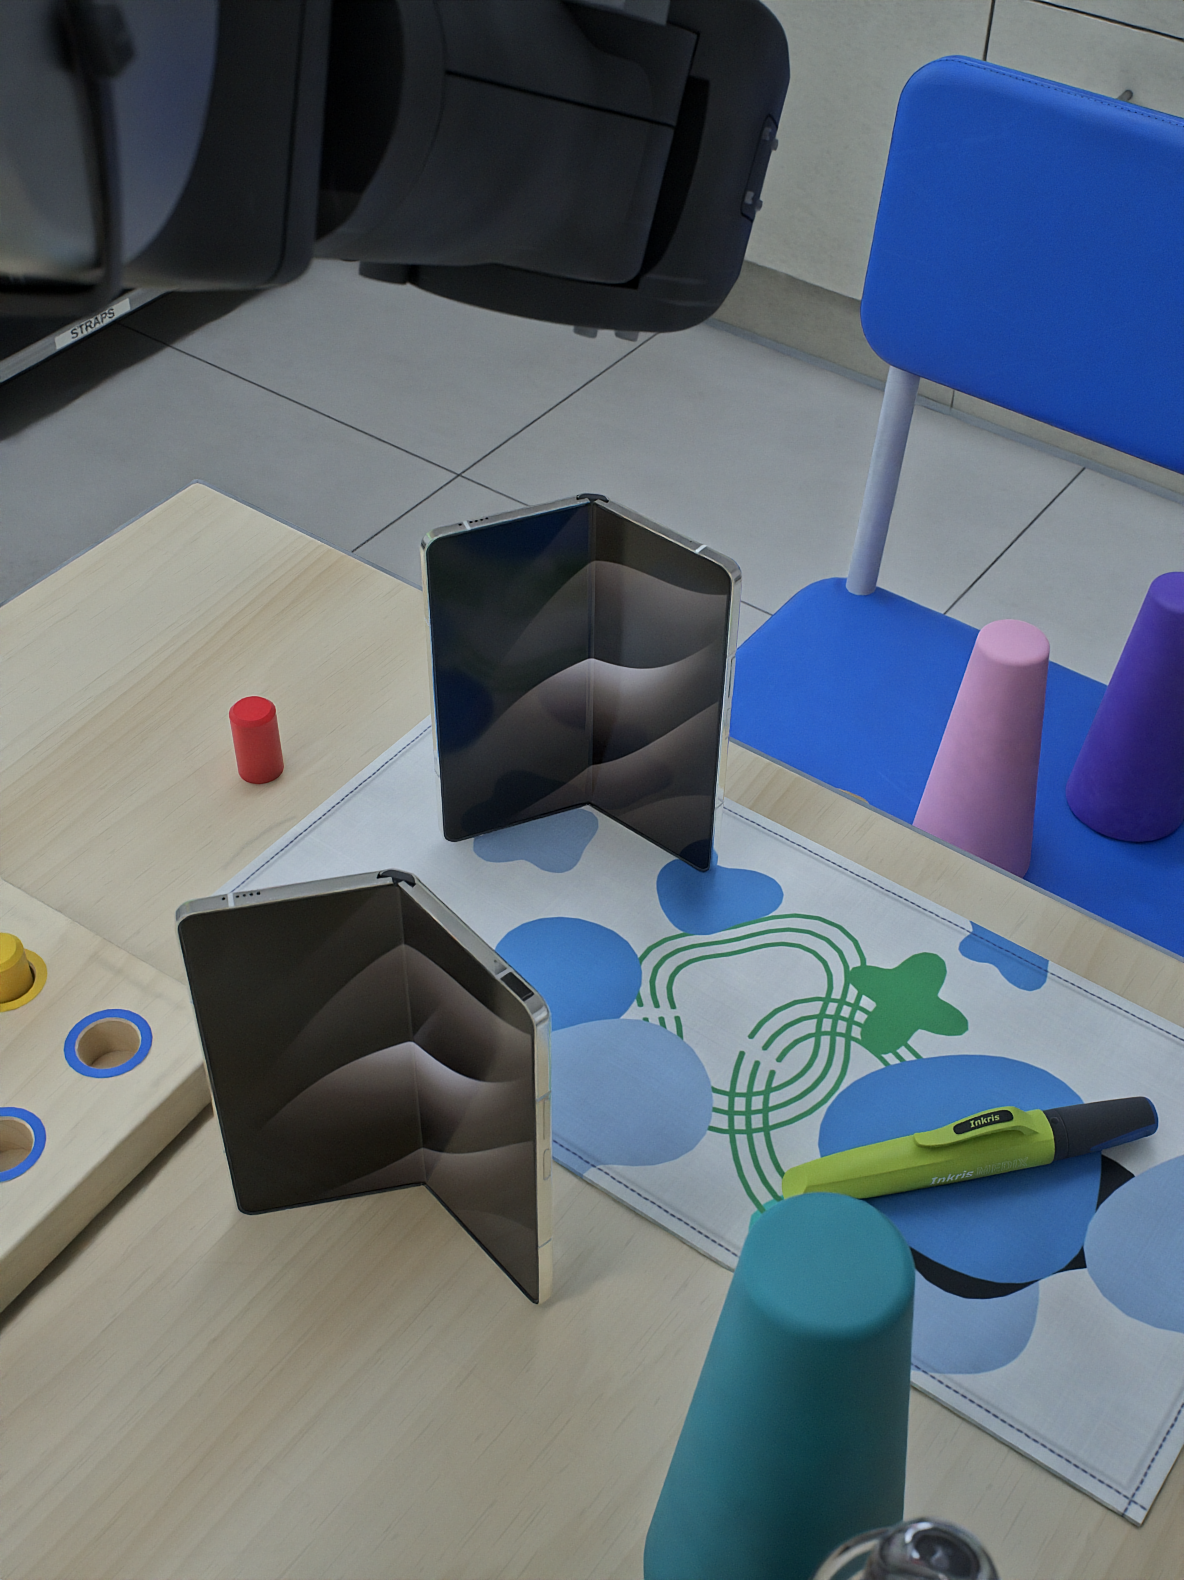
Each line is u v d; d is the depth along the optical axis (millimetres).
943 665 1283
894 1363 432
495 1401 585
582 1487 564
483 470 2251
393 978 565
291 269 301
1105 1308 607
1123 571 2119
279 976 553
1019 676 1030
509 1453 572
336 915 540
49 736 807
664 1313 608
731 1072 676
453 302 2543
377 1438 575
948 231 1143
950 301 1164
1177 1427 577
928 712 1247
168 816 772
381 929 549
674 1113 662
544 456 2274
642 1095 668
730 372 2420
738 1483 463
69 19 209
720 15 427
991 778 1074
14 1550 548
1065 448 2274
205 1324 603
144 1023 658
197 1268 618
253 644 854
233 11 275
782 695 1260
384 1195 640
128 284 293
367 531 2159
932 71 1106
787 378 2411
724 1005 699
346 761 797
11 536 2146
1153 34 1855
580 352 2452
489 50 342
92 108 216
